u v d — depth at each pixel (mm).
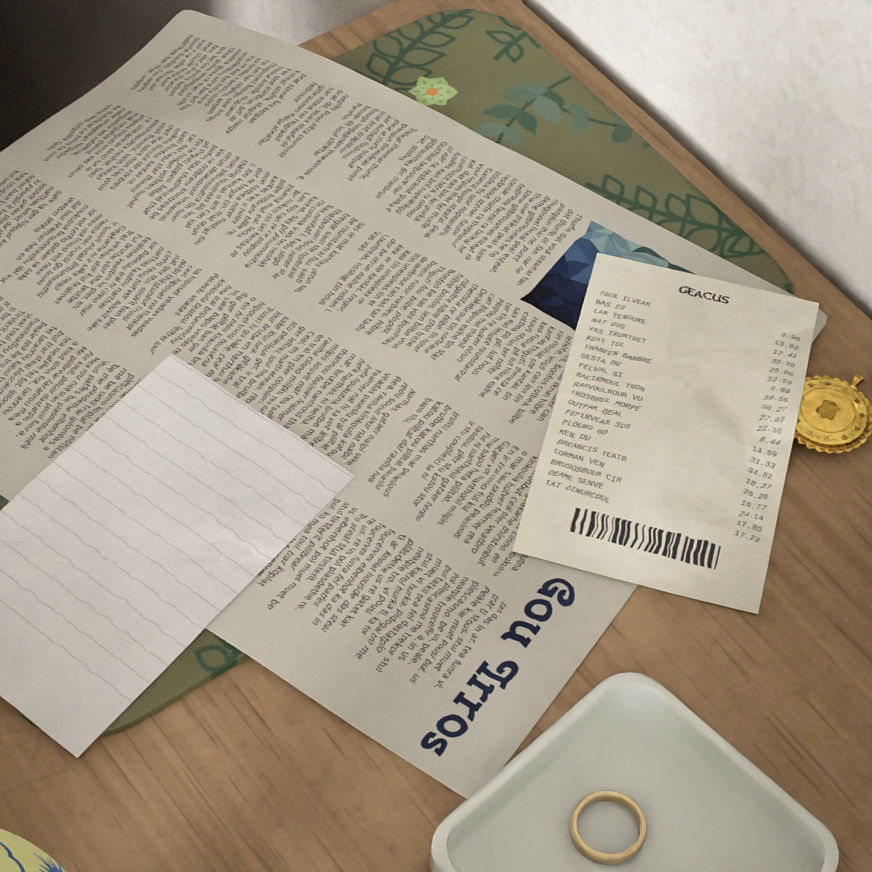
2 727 545
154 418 606
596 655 565
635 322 636
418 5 734
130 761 540
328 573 575
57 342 625
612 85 710
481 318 635
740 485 602
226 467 595
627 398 616
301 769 540
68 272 643
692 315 638
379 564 577
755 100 651
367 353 625
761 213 680
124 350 623
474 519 588
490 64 710
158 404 609
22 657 554
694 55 668
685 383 621
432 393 616
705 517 594
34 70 1318
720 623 572
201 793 535
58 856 522
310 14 911
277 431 604
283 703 553
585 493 595
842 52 600
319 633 563
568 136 689
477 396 616
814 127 630
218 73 708
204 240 652
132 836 526
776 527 594
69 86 1269
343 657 559
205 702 552
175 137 682
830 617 575
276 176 670
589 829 527
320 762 542
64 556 575
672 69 683
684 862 521
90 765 539
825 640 570
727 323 637
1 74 1390
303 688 553
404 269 647
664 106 699
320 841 527
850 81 603
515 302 640
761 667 564
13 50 1338
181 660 556
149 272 644
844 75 604
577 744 541
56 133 688
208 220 657
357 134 684
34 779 535
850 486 604
